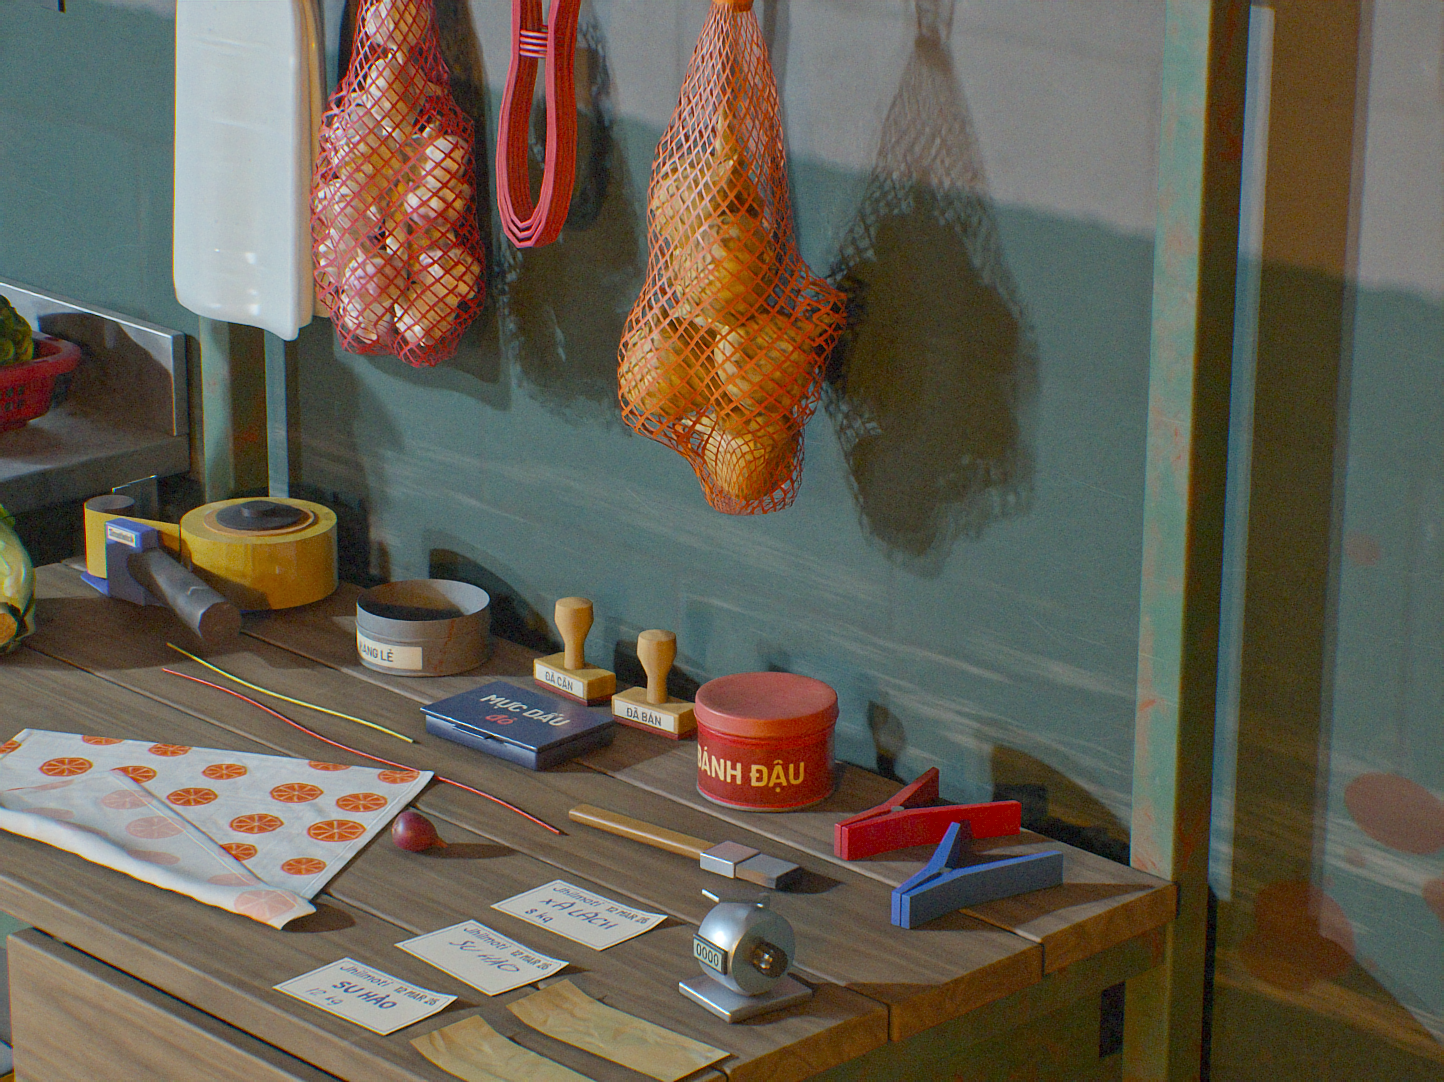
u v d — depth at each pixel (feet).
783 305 7.964
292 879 7.683
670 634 8.429
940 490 8.245
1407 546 7.399
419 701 8.658
